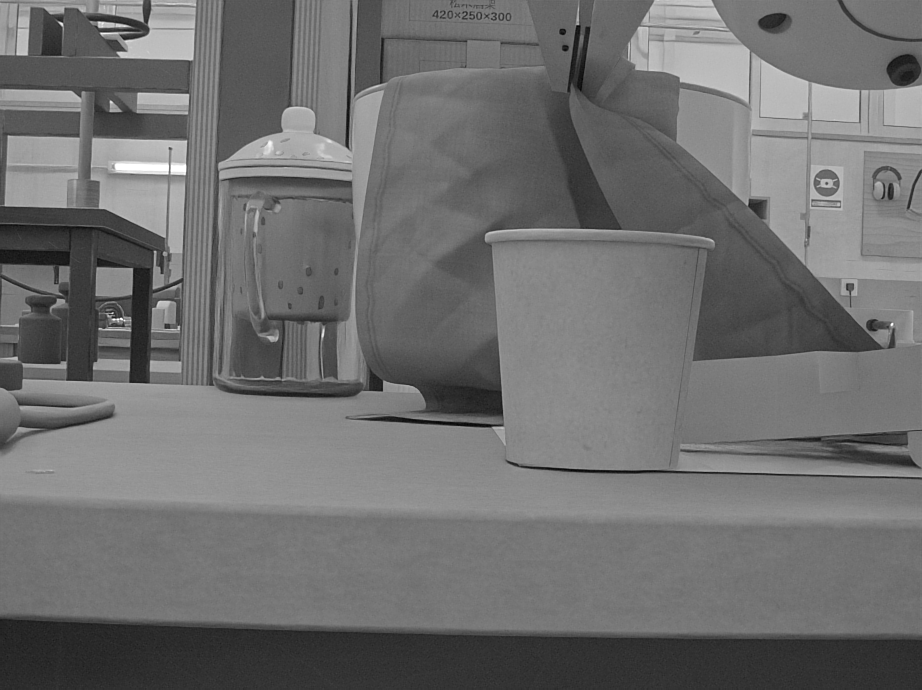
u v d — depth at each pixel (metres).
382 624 0.305
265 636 0.336
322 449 0.449
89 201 2.787
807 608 0.309
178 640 0.335
